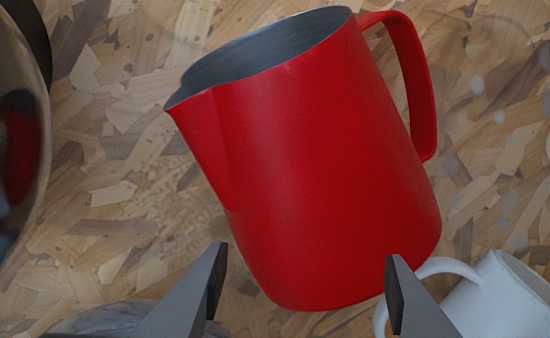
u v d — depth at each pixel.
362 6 0.354
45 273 0.386
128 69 0.352
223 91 0.285
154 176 0.373
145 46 0.349
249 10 0.348
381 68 0.366
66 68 0.348
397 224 0.302
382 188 0.297
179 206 0.381
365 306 0.417
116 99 0.356
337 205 0.292
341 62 0.285
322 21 0.337
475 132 0.385
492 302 0.367
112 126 0.361
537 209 0.407
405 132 0.316
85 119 0.358
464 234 0.407
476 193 0.399
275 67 0.275
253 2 0.347
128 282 0.394
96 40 0.345
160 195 0.377
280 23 0.347
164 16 0.344
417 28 0.361
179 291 0.193
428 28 0.361
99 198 0.374
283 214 0.296
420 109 0.362
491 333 0.364
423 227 0.312
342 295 0.306
